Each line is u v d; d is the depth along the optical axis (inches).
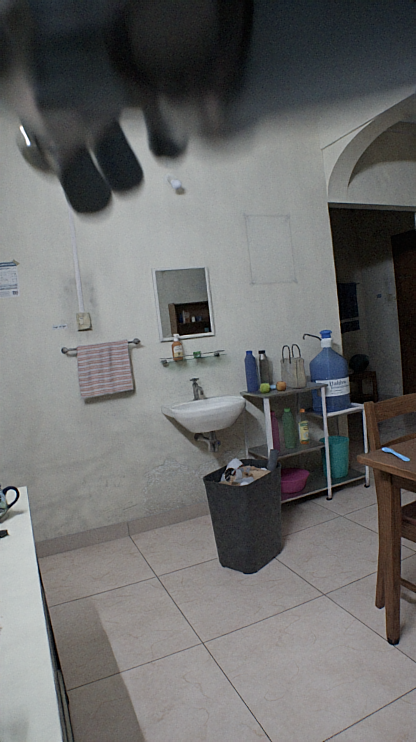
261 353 119.49
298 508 116.97
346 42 1.99
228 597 80.91
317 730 50.32
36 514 103.41
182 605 79.93
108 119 2.91
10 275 98.39
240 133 2.74
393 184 139.96
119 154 6.05
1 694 21.36
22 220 98.60
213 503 89.56
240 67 2.24
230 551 89.29
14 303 99.13
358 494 120.56
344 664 60.31
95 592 86.95
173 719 54.37
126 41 2.34
